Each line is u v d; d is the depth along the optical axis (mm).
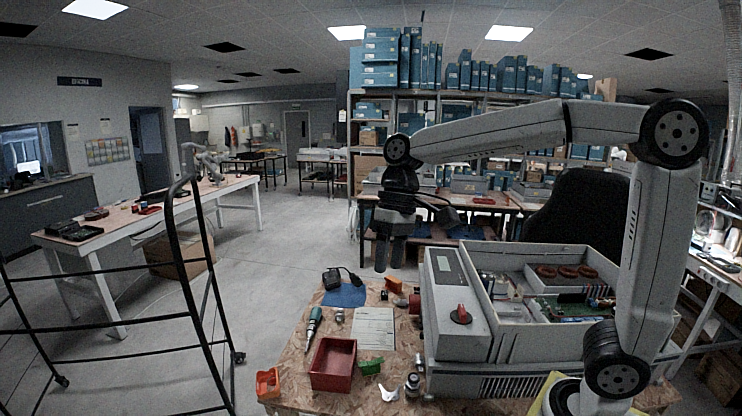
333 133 8668
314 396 609
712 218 1420
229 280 2447
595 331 330
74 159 3189
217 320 1892
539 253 946
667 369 1286
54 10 1682
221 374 1425
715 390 968
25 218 2348
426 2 2750
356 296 1038
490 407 575
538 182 2772
